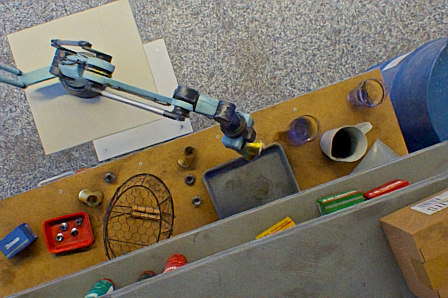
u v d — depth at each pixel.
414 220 0.665
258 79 2.295
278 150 1.405
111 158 2.277
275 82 2.298
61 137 1.427
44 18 2.256
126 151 2.265
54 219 1.370
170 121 2.270
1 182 2.261
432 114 1.433
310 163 1.423
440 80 1.447
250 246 0.739
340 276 0.742
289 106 1.418
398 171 1.027
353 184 1.024
